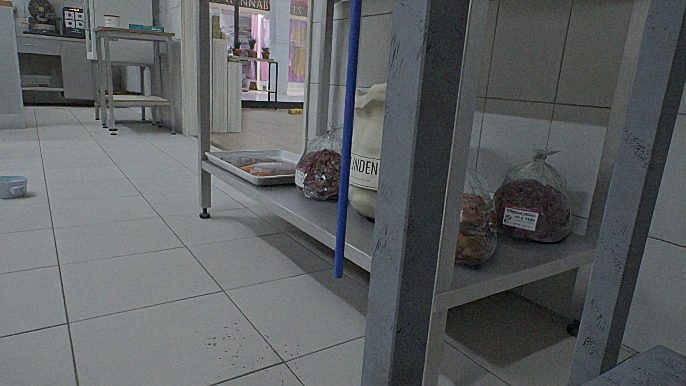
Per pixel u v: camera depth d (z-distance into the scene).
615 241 0.442
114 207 1.727
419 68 0.246
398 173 0.268
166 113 4.202
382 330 0.295
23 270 1.165
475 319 1.068
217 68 3.912
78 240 1.383
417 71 0.248
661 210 0.914
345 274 1.273
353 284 1.210
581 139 1.036
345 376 0.831
